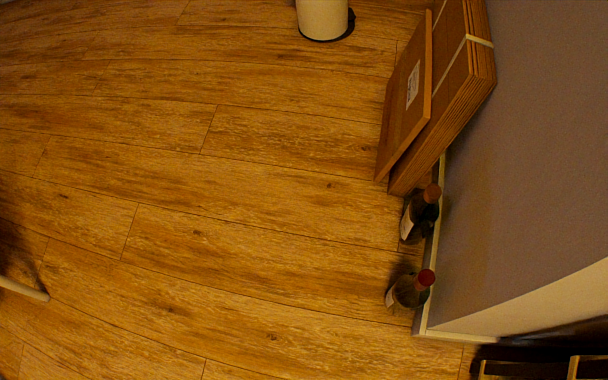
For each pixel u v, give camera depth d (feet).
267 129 3.628
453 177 2.550
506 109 1.534
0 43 5.195
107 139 3.828
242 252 3.180
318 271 3.050
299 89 3.779
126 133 3.823
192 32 4.331
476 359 2.603
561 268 0.855
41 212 3.574
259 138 3.598
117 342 2.957
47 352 2.951
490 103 1.805
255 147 3.563
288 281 3.044
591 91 0.773
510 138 1.453
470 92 1.825
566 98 0.932
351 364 2.727
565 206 0.894
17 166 3.887
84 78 4.293
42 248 3.399
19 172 3.844
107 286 3.173
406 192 3.107
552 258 0.923
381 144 3.312
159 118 3.842
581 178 0.816
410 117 2.572
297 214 3.261
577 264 0.770
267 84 3.849
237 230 3.261
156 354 2.893
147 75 4.128
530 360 2.514
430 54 2.489
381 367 2.689
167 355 2.884
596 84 0.743
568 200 0.880
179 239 3.284
